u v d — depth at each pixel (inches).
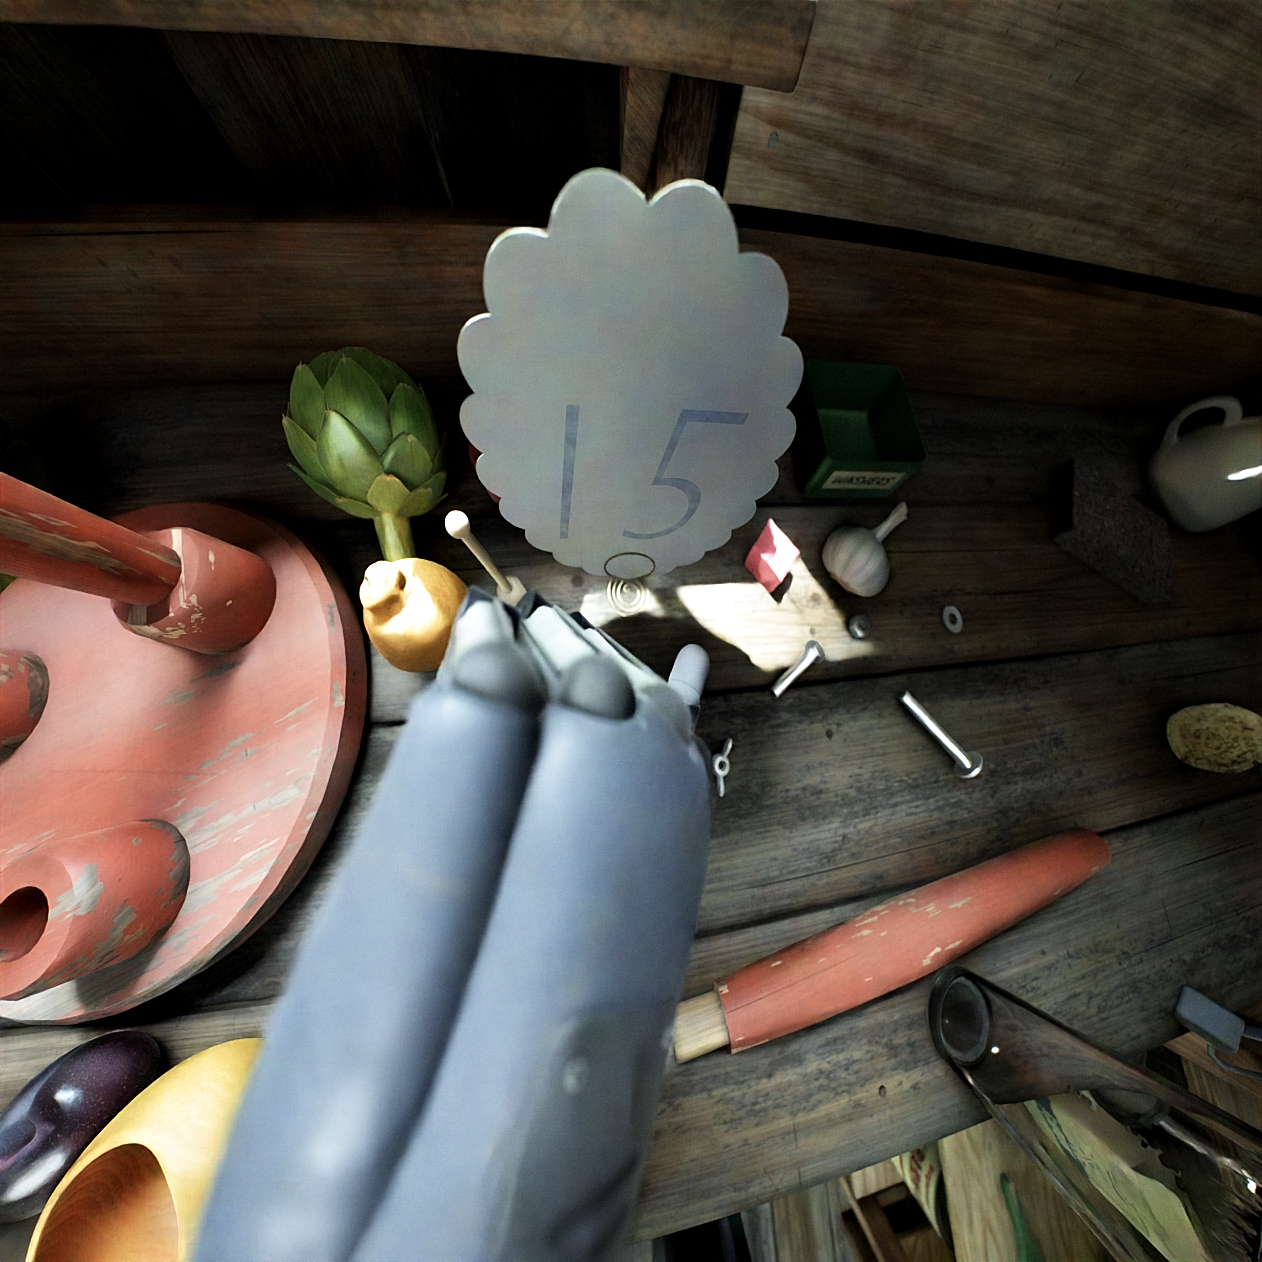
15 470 8.07
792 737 10.61
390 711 9.44
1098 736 11.94
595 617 10.73
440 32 3.86
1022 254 12.65
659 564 9.12
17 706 6.89
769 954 9.17
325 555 10.18
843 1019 9.00
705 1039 7.40
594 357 3.89
